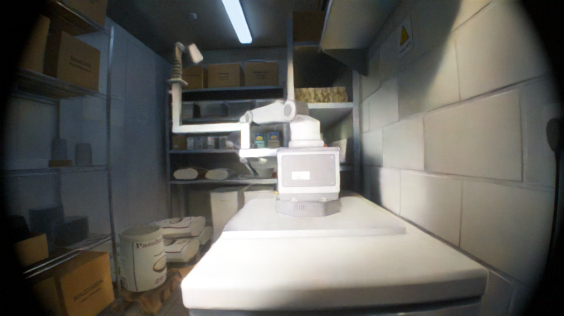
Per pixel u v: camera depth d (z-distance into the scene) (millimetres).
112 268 1682
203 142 2996
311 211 760
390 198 1137
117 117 2198
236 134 1243
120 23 2549
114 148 2156
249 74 2964
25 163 962
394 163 1087
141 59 2574
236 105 3188
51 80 1115
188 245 2157
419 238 588
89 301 1244
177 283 1949
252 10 2522
